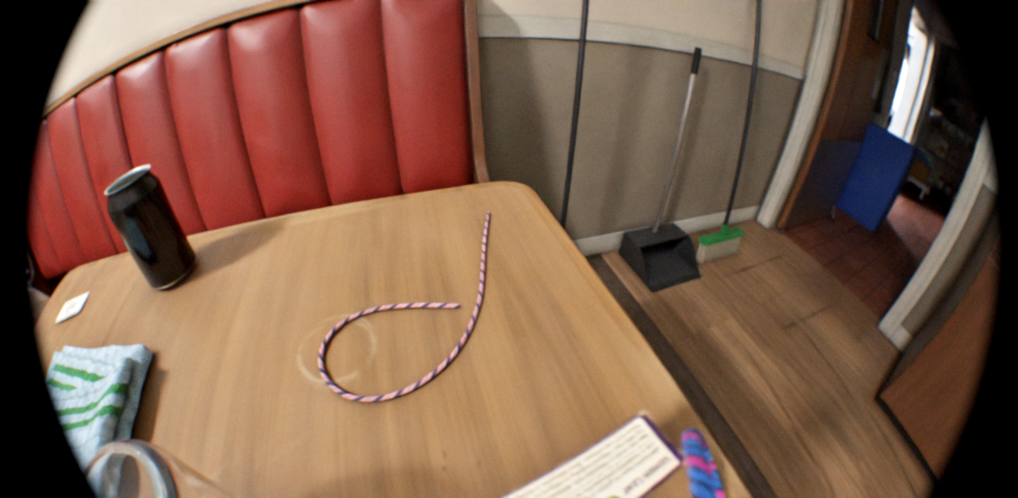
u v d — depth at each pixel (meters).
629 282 1.373
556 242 0.326
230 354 0.200
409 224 0.345
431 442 0.171
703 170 1.447
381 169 0.803
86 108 0.401
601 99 1.087
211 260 0.284
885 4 0.938
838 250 1.595
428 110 0.771
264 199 0.737
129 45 0.467
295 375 0.196
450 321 0.244
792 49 1.181
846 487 0.584
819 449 0.718
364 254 0.303
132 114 0.489
